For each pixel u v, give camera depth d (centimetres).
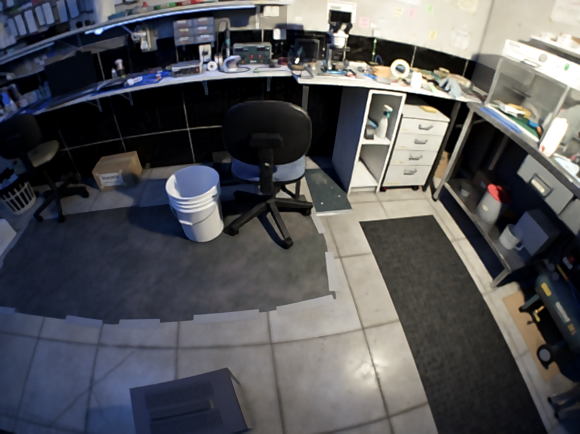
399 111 144.8
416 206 183.5
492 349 101.6
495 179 159.7
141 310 117.2
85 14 109.9
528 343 100.4
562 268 88.8
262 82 174.1
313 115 198.5
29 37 90.5
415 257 148.4
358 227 166.1
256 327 116.6
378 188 188.6
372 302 127.3
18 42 87.4
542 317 110.6
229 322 117.6
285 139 108.4
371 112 182.1
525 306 112.1
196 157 209.5
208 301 124.9
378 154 180.6
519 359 94.9
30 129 113.5
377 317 121.0
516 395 81.3
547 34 87.5
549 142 83.5
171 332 110.9
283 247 152.4
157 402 61.8
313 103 191.1
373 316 121.4
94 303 115.8
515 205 157.7
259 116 101.2
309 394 94.1
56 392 77.6
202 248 149.3
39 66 122.9
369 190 192.9
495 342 104.2
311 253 149.9
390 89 139.3
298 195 181.2
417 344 108.7
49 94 134.7
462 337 109.0
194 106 178.0
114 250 143.4
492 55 150.9
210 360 103.1
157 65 150.2
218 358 104.1
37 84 130.6
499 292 127.4
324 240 157.3
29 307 105.4
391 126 157.2
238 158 115.4
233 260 144.3
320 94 186.3
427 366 100.1
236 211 172.8
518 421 71.9
